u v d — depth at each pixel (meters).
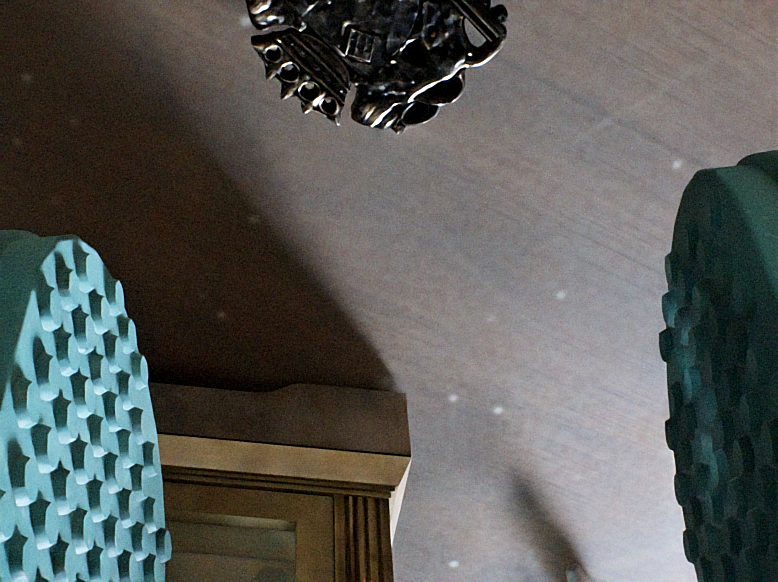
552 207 0.156
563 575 0.196
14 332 0.073
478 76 0.145
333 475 0.158
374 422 0.165
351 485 0.158
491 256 0.160
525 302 0.165
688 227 0.087
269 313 0.164
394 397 0.170
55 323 0.078
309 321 0.165
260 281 0.161
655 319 0.167
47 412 0.077
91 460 0.083
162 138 0.148
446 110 0.148
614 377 0.173
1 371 0.070
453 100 0.141
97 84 0.144
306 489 0.156
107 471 0.088
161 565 0.102
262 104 0.146
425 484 0.183
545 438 0.179
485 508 0.186
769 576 0.076
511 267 0.161
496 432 0.178
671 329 0.099
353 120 0.148
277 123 0.148
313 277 0.161
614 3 0.141
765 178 0.078
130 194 0.153
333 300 0.163
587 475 0.183
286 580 0.161
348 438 0.162
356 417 0.165
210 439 0.157
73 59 0.142
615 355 0.170
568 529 0.190
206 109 0.146
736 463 0.079
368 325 0.166
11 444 0.070
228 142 0.149
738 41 0.144
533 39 0.143
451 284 0.162
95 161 0.150
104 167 0.150
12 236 0.083
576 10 0.141
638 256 0.161
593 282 0.163
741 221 0.074
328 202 0.154
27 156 0.149
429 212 0.156
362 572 0.147
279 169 0.151
